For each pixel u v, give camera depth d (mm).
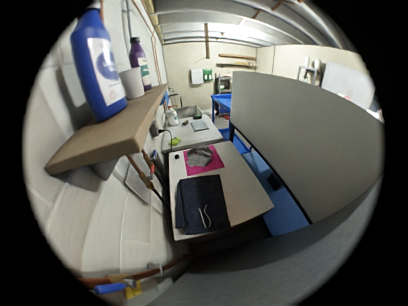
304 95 338
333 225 121
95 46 67
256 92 675
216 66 2640
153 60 985
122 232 203
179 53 2197
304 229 276
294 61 1489
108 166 182
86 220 113
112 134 89
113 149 80
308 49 1025
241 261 317
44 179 51
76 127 137
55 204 60
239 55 2368
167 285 234
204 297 102
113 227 180
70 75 96
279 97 494
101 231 137
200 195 543
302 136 410
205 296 106
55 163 59
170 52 2122
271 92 540
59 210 63
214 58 2471
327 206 267
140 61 285
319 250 86
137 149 87
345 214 106
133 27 361
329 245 73
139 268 178
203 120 1289
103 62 93
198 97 3168
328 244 79
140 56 275
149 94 259
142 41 569
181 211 490
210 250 892
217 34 1654
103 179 200
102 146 74
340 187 215
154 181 597
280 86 459
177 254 520
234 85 936
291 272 84
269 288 73
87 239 92
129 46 369
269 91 553
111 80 121
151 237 342
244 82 771
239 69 2801
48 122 65
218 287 140
